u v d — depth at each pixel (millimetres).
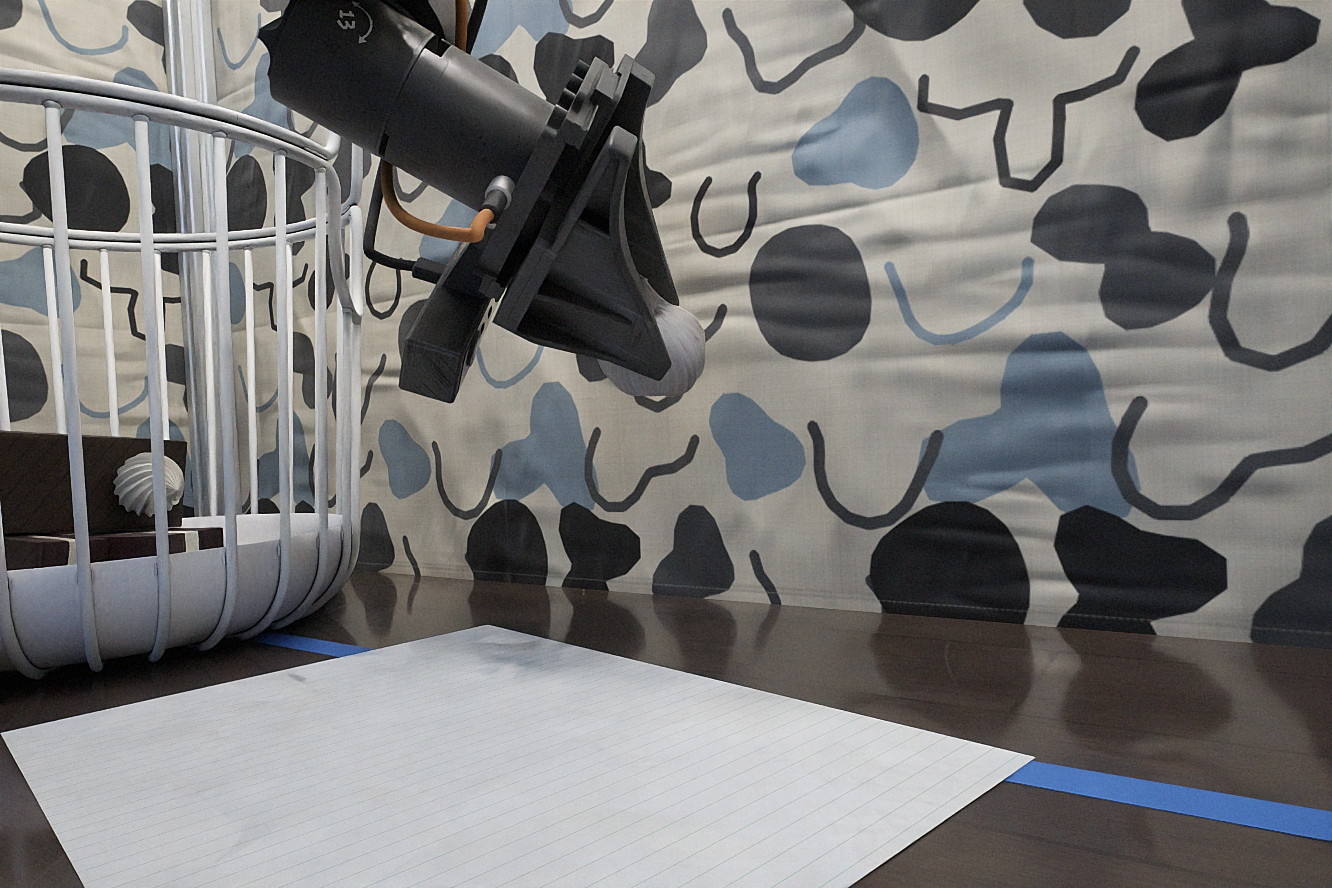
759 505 484
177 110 388
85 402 713
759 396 481
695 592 511
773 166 470
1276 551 350
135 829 232
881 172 436
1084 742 259
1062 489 394
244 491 788
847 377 451
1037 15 391
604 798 236
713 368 497
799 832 211
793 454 471
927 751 257
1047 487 398
